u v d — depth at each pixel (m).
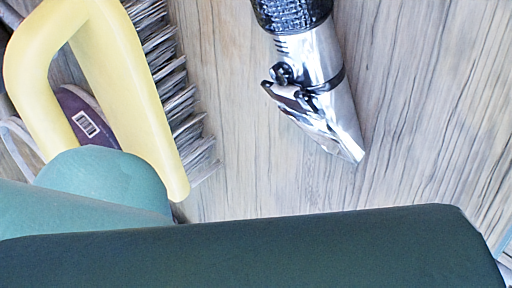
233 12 0.272
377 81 0.234
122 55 0.293
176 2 0.300
